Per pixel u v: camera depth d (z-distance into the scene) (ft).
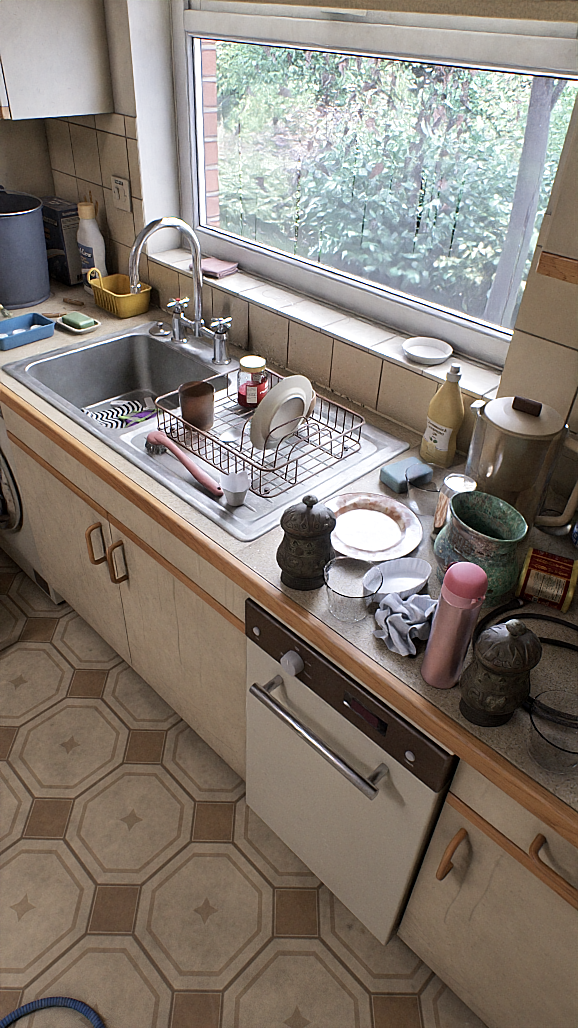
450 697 3.108
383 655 3.291
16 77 5.327
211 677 4.985
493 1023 4.088
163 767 5.991
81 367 5.997
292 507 3.428
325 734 3.947
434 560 3.872
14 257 6.280
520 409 3.631
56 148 6.896
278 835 5.171
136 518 4.755
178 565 4.581
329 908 5.119
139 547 4.934
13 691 6.565
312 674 3.736
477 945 3.835
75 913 5.016
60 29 5.392
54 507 5.920
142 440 4.793
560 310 3.856
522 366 4.174
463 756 2.971
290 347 5.620
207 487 4.302
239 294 5.807
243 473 4.229
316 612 3.502
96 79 5.770
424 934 4.251
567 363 3.959
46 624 7.272
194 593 4.585
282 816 4.953
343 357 5.231
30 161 6.949
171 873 5.273
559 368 4.007
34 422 5.031
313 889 5.224
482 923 3.697
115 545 5.085
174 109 6.043
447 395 4.350
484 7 3.599
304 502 3.349
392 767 3.566
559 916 3.176
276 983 4.715
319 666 3.645
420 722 3.097
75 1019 4.501
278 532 4.013
